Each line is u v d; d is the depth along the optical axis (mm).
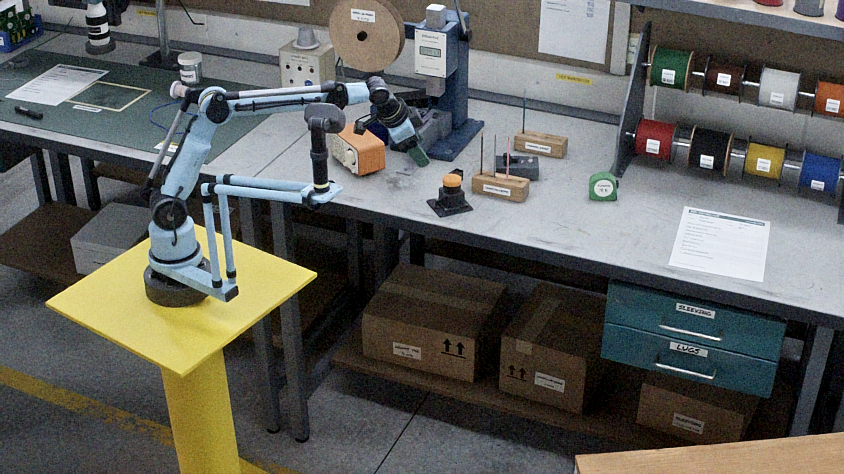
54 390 3355
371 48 2784
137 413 3271
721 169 2615
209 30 3435
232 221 3354
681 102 2906
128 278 2395
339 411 3297
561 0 2937
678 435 2909
